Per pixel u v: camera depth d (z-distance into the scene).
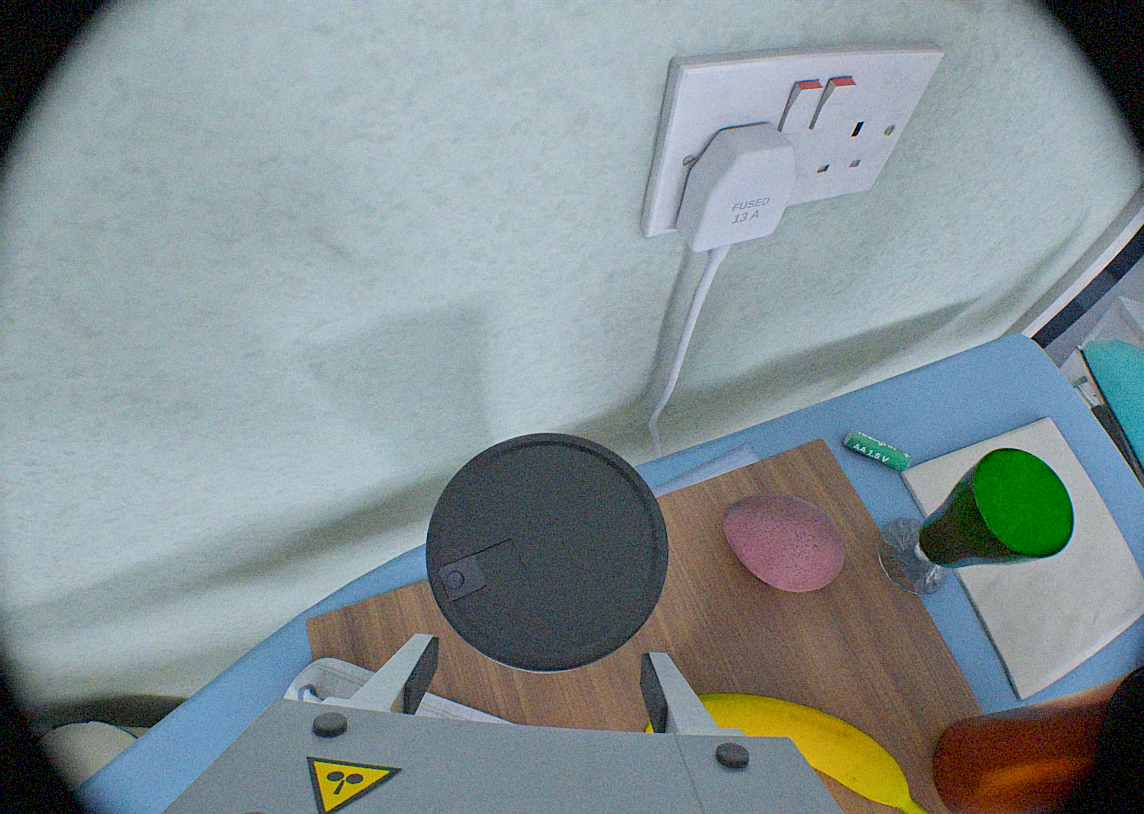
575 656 0.182
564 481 0.215
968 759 0.274
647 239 0.283
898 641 0.347
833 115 0.237
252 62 0.148
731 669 0.336
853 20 0.208
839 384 0.600
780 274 0.360
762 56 0.205
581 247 0.270
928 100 0.264
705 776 0.089
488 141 0.203
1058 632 0.349
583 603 0.193
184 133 0.156
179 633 0.513
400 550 0.534
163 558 0.375
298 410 0.295
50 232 0.160
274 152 0.175
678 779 0.088
